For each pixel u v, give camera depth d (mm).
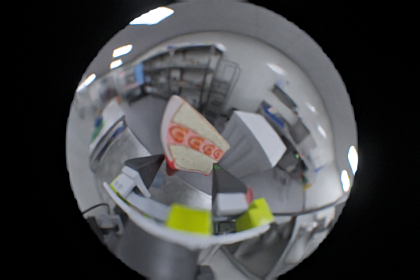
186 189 240
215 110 1660
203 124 72
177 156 71
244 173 728
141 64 796
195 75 1501
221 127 1856
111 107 268
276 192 1172
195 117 65
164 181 230
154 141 1169
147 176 56
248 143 627
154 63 1212
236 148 799
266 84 999
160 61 1165
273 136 683
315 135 718
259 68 806
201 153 87
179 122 59
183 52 893
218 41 560
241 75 1128
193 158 83
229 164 974
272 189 1205
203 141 80
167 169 88
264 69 764
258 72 890
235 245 305
